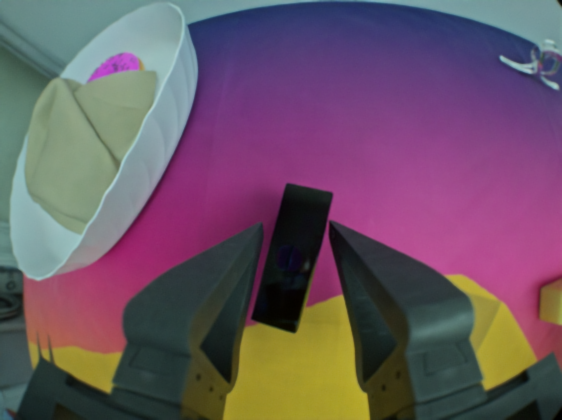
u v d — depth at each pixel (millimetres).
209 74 217
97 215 132
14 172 452
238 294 91
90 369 184
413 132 165
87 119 183
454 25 173
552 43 88
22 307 1124
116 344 183
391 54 181
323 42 198
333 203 168
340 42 194
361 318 79
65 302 207
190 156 200
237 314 84
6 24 125
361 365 70
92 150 184
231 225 180
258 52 210
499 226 135
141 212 201
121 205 153
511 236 131
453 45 170
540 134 134
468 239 141
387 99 174
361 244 82
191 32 242
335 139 176
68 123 172
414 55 176
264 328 160
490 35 161
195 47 232
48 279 222
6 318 854
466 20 171
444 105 162
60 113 170
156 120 145
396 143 166
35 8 138
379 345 71
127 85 194
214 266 72
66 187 178
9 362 542
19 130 451
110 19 213
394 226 156
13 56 348
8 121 402
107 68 208
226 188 187
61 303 209
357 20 197
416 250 149
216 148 196
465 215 144
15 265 465
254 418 146
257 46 212
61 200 176
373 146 169
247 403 150
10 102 393
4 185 417
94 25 214
